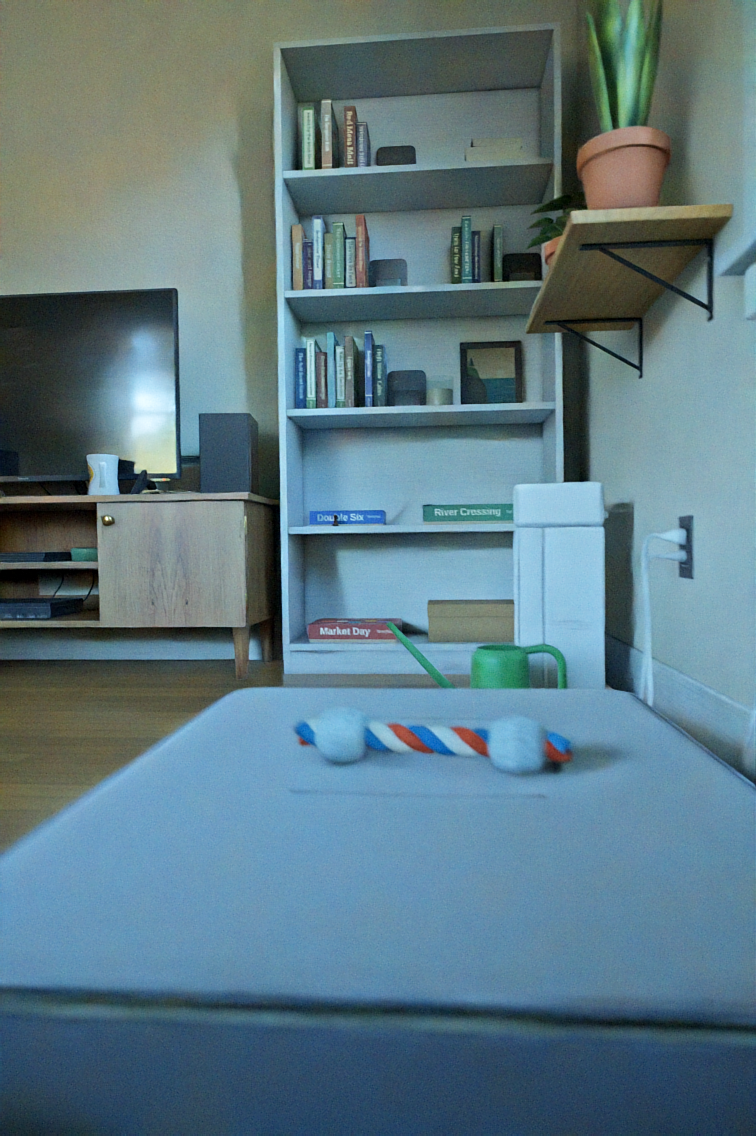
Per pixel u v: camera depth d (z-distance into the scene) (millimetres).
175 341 2208
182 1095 392
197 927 434
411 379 2278
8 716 1658
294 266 2229
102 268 2473
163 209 2451
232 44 2417
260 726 904
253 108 2417
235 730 893
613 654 1863
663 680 1449
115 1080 395
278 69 2112
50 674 2211
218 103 2426
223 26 2418
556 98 2050
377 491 2384
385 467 2380
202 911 451
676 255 1277
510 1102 378
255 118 2417
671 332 1425
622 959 397
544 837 546
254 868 503
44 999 430
